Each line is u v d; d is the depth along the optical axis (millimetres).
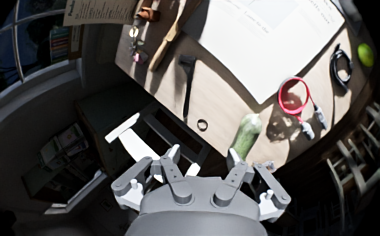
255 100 225
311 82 136
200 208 57
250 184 98
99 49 466
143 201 60
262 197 64
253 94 216
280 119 210
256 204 54
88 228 1765
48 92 343
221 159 1340
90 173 1246
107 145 796
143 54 288
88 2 98
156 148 1898
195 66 255
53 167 403
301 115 176
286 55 143
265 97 205
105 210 2657
